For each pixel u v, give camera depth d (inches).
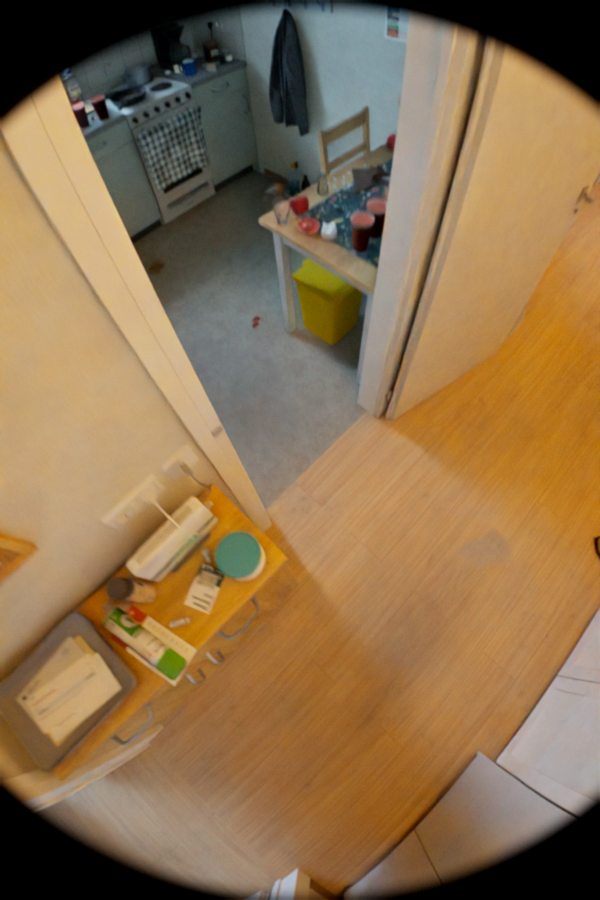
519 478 77.26
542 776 44.78
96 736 33.76
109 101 85.74
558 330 92.05
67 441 25.01
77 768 34.78
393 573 70.86
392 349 63.06
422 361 66.39
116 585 33.13
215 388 88.10
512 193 41.74
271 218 67.15
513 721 60.08
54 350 20.17
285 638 67.05
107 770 46.90
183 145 94.27
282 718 61.93
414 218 42.02
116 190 92.91
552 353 89.29
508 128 32.65
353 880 50.87
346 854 52.93
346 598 69.40
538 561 70.60
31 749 31.94
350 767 58.56
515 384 86.09
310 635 67.12
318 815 55.70
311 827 54.94
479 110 30.43
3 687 34.25
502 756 56.25
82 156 14.44
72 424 24.45
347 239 64.04
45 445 23.77
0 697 34.13
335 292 77.70
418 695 62.62
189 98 88.76
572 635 65.03
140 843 53.52
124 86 89.65
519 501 75.37
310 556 72.56
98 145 81.88
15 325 17.61
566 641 64.69
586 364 87.86
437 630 66.68
